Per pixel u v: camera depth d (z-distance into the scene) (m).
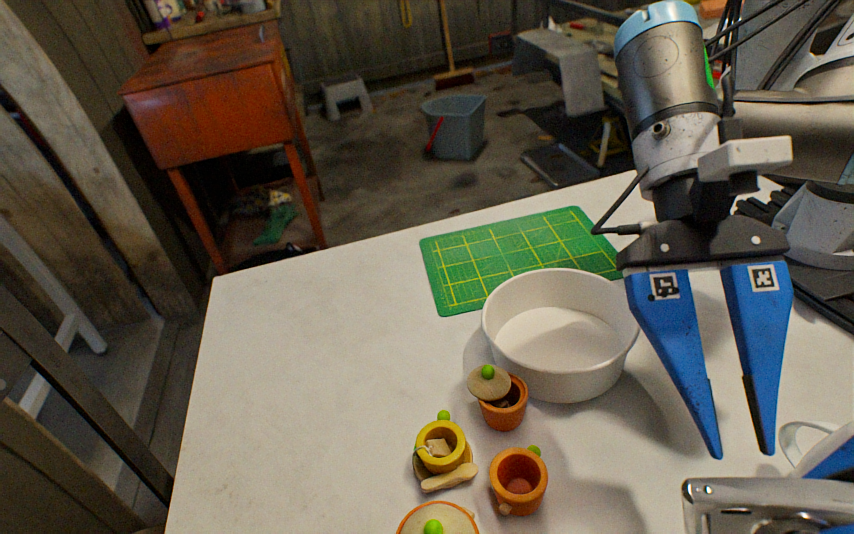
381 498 0.519
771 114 0.392
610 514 0.473
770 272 0.345
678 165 0.346
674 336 0.338
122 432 0.630
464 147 2.806
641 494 0.483
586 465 0.515
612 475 0.502
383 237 0.919
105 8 1.967
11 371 0.489
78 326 1.809
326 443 0.583
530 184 2.517
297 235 2.150
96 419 0.586
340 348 0.704
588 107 2.098
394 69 3.932
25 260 1.668
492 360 0.644
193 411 0.653
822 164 0.381
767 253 0.348
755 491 0.304
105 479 1.495
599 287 0.643
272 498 0.538
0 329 0.494
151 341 1.977
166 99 1.615
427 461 0.502
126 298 1.986
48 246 1.801
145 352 1.930
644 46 0.372
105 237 2.754
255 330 0.763
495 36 2.949
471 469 0.511
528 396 0.592
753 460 0.493
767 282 0.344
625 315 0.610
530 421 0.565
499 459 0.489
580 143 2.794
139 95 1.591
